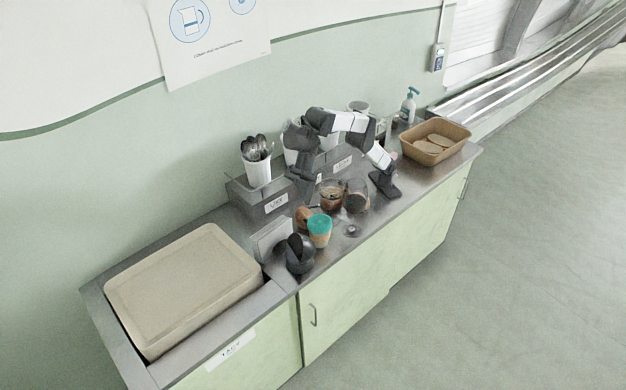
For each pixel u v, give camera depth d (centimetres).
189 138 121.6
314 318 140.7
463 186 196.5
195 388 115.6
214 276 118.9
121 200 116.0
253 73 124.3
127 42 87.5
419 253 208.4
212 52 108.2
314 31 131.0
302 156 106.4
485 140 337.8
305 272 123.4
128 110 100.1
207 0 95.5
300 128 98.6
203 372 113.6
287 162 148.6
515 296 216.9
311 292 132.3
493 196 281.4
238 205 144.4
